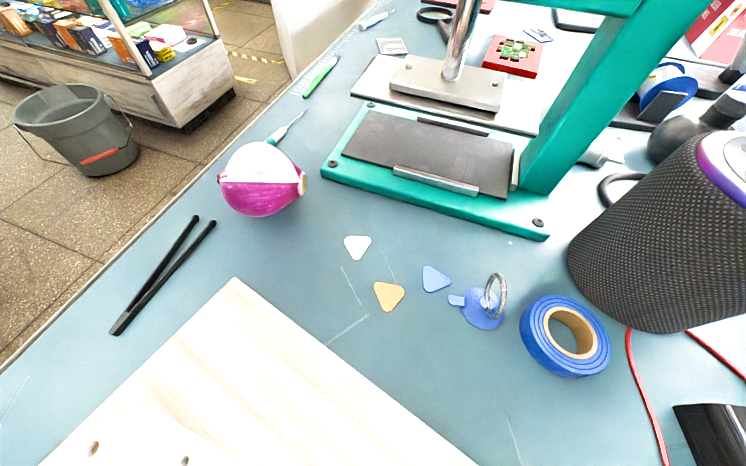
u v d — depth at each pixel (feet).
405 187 0.954
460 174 0.976
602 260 0.693
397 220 0.929
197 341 0.657
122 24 3.590
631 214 0.624
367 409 0.586
